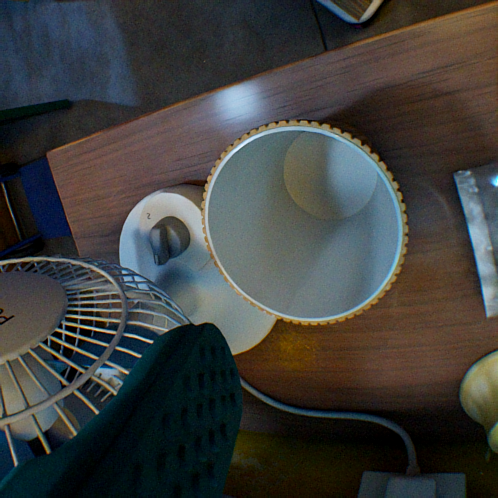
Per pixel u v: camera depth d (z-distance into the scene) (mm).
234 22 1244
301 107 268
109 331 156
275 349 330
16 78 1896
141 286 360
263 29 1200
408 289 255
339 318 176
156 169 350
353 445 308
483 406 211
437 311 246
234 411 55
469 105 207
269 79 276
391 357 272
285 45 1176
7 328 150
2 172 1937
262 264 223
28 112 1476
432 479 193
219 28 1278
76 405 217
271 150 243
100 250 418
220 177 198
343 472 283
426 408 263
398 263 155
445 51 208
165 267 322
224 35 1275
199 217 295
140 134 350
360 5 867
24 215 2143
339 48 245
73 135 1771
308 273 220
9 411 151
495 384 210
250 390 349
